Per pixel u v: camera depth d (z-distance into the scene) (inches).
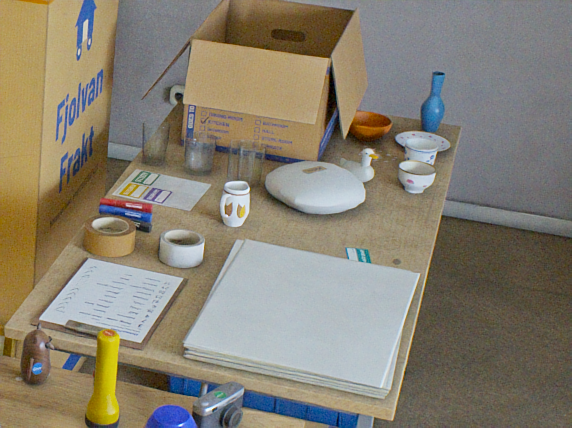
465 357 171.14
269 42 159.27
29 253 140.27
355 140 151.53
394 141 151.72
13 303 143.01
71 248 125.83
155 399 107.17
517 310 182.35
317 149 143.39
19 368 110.38
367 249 127.90
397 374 108.76
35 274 141.17
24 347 107.30
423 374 167.21
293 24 157.62
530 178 201.83
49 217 142.19
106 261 123.53
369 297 117.40
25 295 142.19
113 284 119.67
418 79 202.01
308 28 157.22
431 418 158.77
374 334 111.89
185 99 143.54
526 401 162.76
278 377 107.67
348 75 146.84
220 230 130.34
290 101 140.57
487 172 203.56
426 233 131.51
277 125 143.84
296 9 156.88
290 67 140.66
